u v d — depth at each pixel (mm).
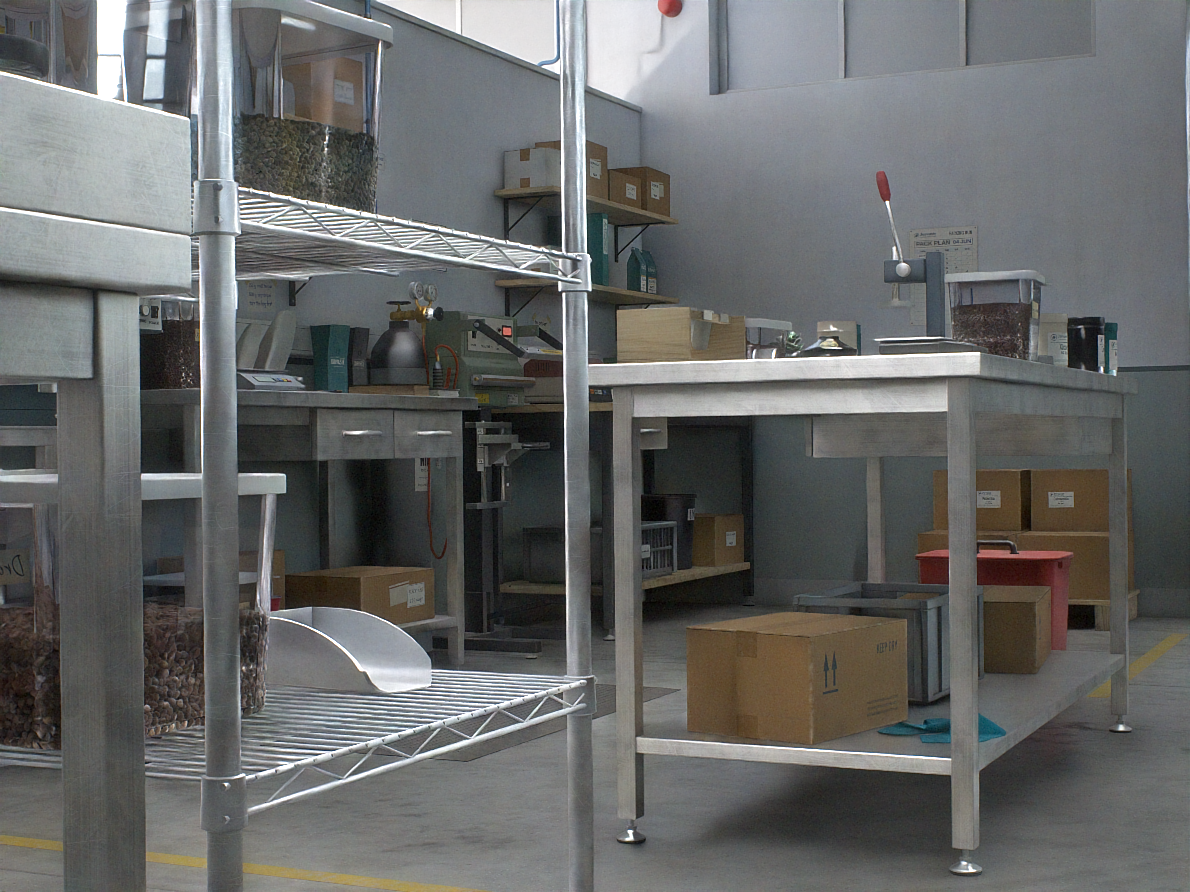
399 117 6446
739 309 8168
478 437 6341
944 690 3777
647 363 3287
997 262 7651
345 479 6112
